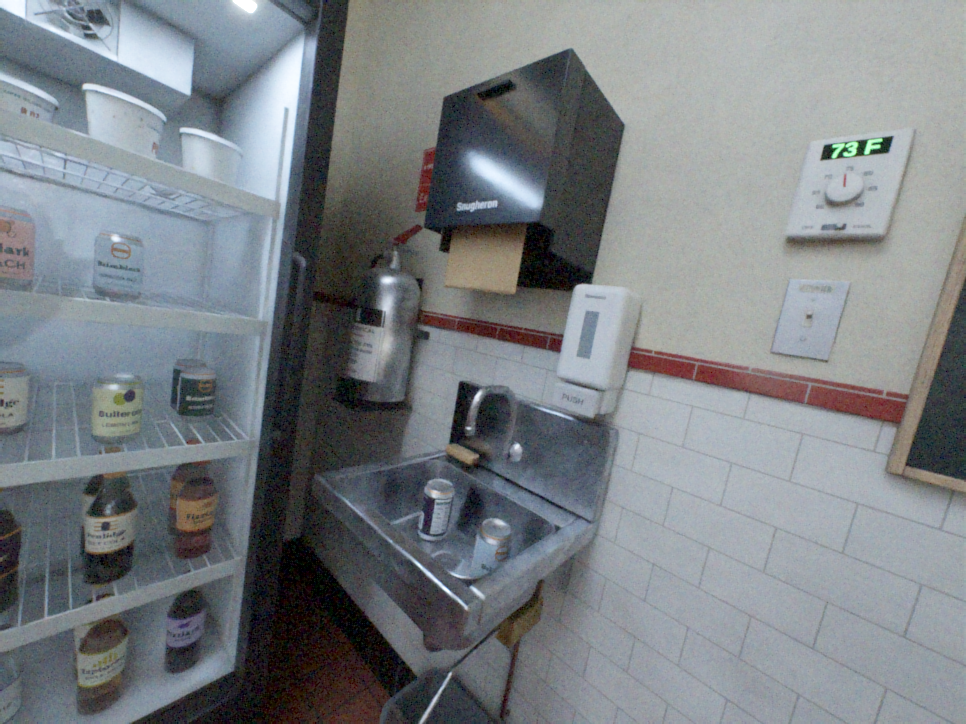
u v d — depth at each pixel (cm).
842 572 52.2
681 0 68.0
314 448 156.7
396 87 125.5
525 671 85.7
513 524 76.4
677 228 67.3
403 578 53.4
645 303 70.6
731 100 62.5
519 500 77.3
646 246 70.8
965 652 45.1
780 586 56.5
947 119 47.2
